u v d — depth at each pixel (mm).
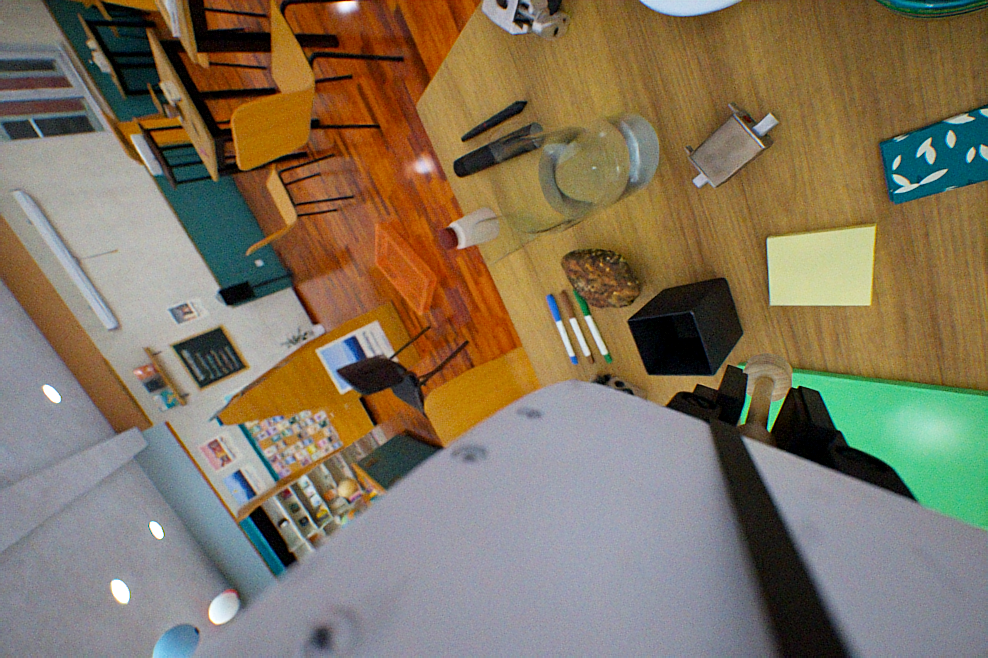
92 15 4844
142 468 4731
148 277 4938
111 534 3310
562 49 430
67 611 2393
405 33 1592
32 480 2453
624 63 390
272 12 1477
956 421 321
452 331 2582
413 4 1486
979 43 237
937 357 319
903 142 274
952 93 253
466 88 562
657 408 78
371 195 2527
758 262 384
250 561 5300
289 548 5431
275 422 5492
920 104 264
